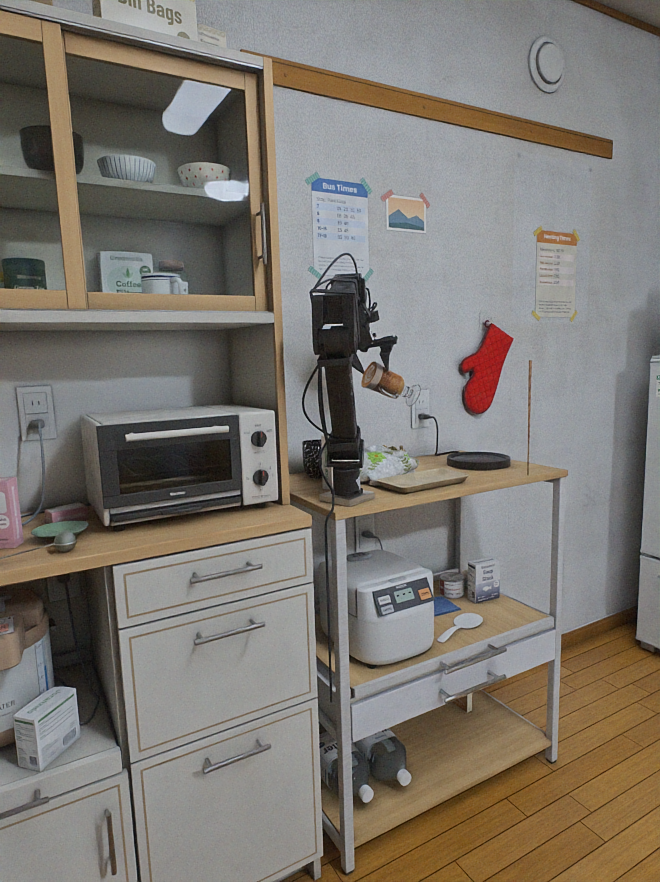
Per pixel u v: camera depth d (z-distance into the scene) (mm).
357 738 1308
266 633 1174
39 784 990
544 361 2091
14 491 1041
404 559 1536
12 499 1032
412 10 1654
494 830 1459
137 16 1120
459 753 1635
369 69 1608
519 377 2038
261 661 1176
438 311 1826
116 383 1356
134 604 1034
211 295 1173
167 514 1122
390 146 1670
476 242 1870
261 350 1296
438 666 1408
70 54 1006
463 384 1912
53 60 974
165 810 1109
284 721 1220
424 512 1892
